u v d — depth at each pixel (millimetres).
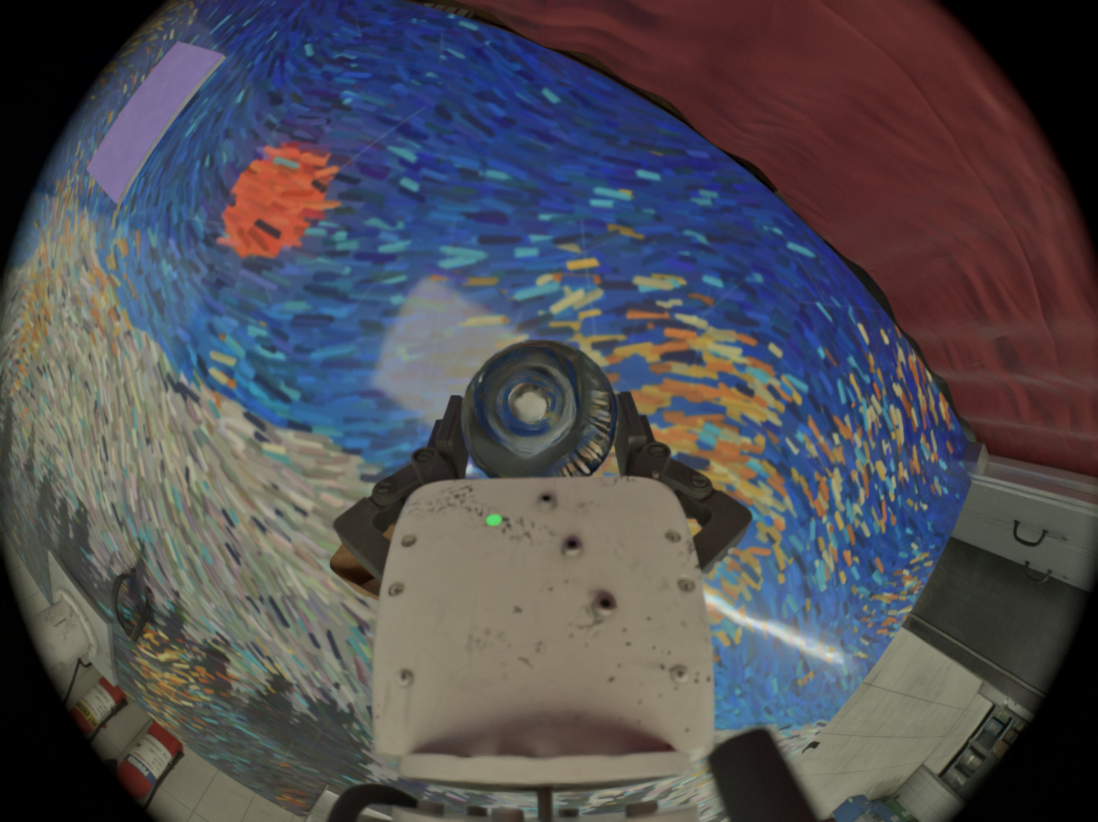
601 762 56
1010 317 205
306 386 307
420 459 163
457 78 291
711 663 86
